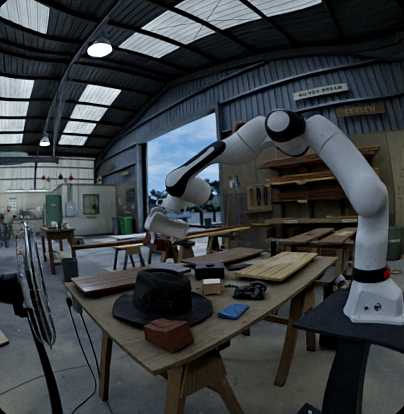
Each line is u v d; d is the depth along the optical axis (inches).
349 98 161.63
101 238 386.43
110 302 32.52
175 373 24.59
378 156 142.15
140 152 403.30
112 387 41.27
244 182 240.29
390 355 40.01
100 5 132.19
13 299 19.20
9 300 18.82
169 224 37.42
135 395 39.53
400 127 128.38
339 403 19.30
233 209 251.21
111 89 330.11
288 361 42.45
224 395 29.30
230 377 48.25
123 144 459.50
